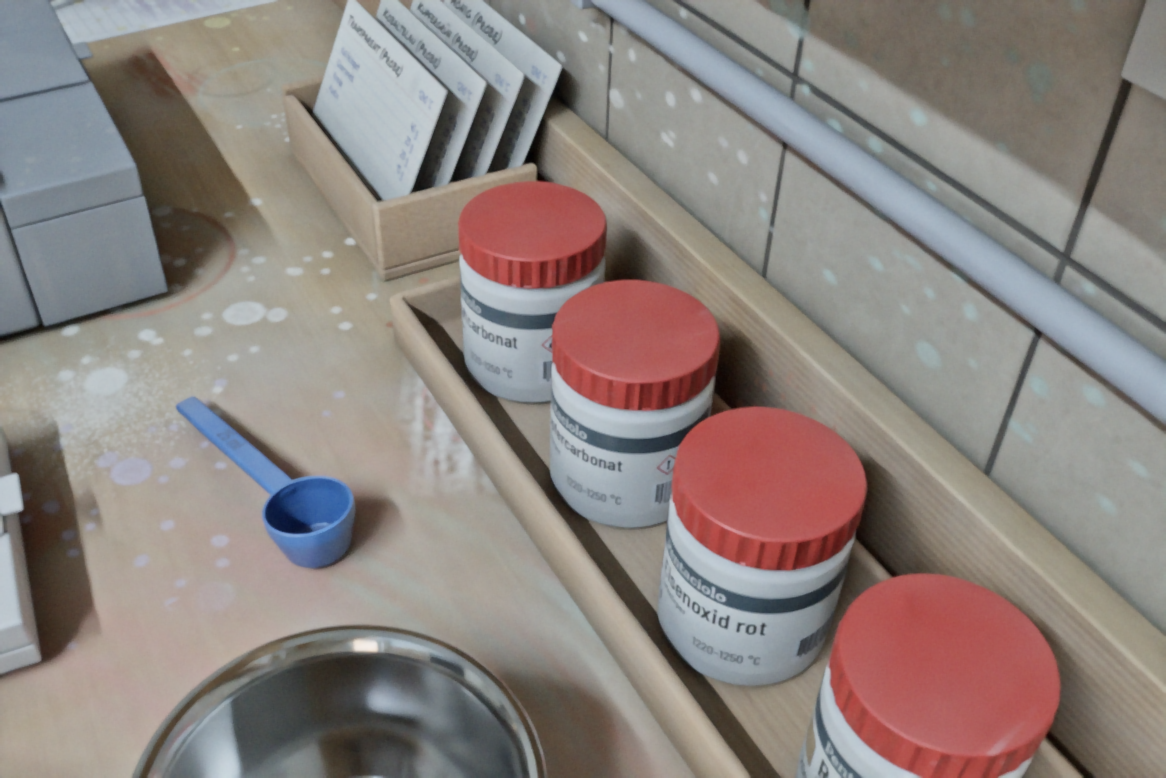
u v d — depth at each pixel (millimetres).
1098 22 342
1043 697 340
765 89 479
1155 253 350
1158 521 381
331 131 717
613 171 616
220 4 947
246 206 709
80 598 475
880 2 423
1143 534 388
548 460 537
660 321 476
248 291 642
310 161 718
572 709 442
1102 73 347
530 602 481
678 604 434
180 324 617
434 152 657
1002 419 435
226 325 618
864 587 468
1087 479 404
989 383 434
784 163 507
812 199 497
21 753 419
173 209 704
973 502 435
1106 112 350
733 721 433
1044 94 369
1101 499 400
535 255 510
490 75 653
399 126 648
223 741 382
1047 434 415
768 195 525
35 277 582
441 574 491
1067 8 351
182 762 364
